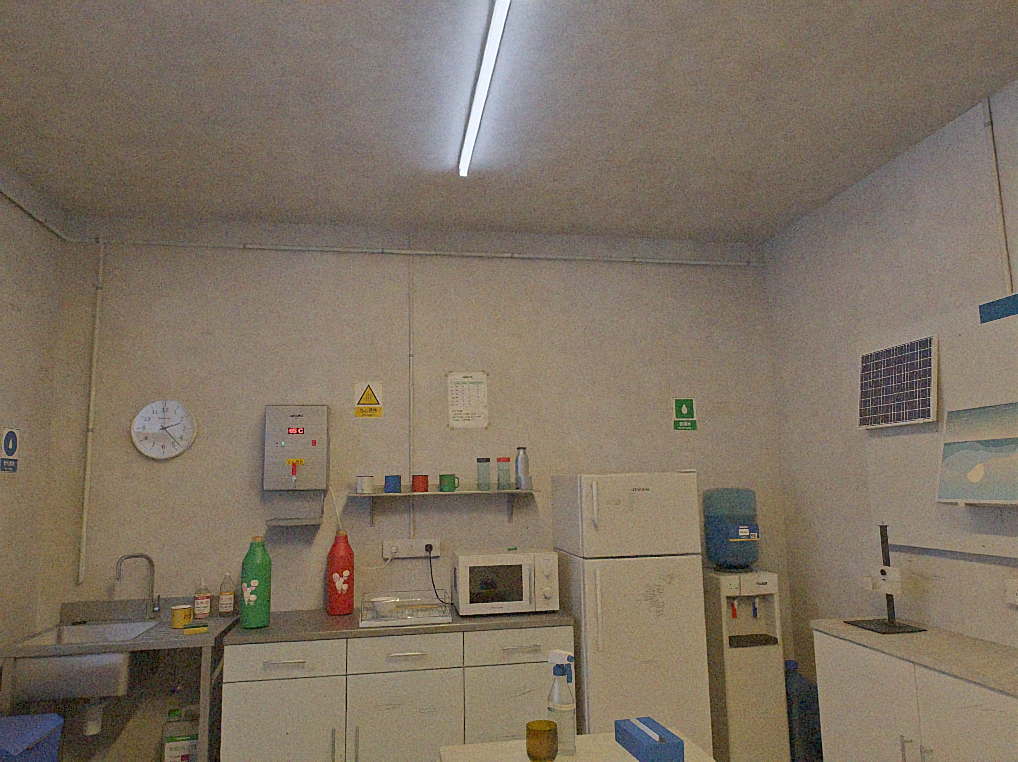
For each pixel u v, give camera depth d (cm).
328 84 243.4
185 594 336.4
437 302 378.1
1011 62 238.9
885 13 212.2
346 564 331.5
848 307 339.9
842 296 344.4
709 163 310.5
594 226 384.1
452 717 296.3
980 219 264.2
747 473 394.6
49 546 329.4
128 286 352.0
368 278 373.5
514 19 211.3
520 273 388.5
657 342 396.6
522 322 384.6
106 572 331.9
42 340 329.0
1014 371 244.4
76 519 333.0
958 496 251.5
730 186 335.4
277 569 345.1
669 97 256.2
